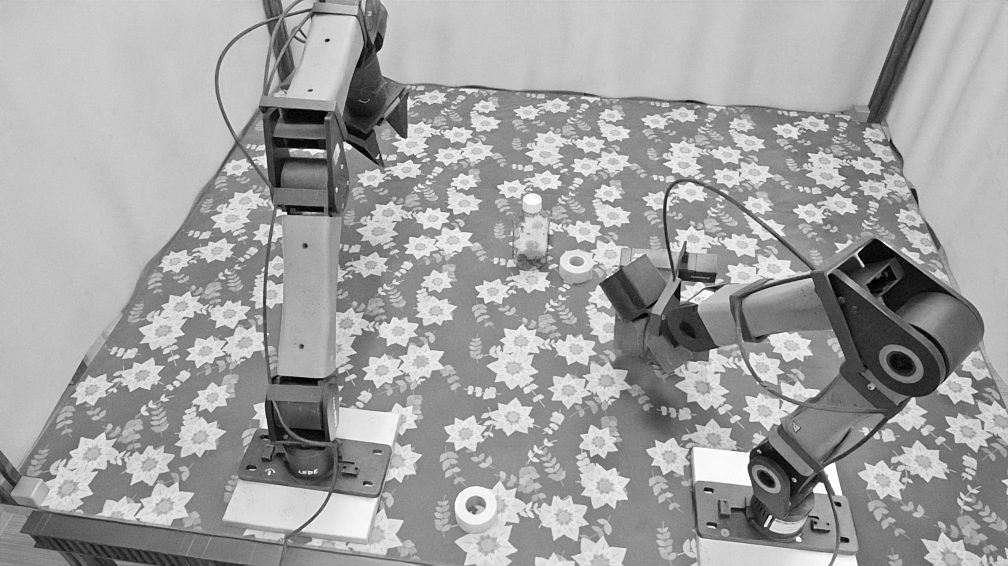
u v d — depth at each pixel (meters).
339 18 0.924
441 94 1.680
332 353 0.900
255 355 1.124
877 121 1.584
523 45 1.615
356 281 1.240
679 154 1.505
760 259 1.276
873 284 0.669
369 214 1.368
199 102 1.380
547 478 0.970
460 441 1.012
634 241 1.311
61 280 1.055
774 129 1.572
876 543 0.902
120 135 1.151
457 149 1.520
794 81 1.584
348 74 0.902
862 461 0.986
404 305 1.199
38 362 1.015
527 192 1.415
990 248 1.142
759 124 1.586
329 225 0.862
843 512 0.905
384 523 0.925
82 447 1.006
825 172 1.459
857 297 0.618
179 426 1.031
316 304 0.877
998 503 0.940
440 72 1.691
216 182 1.442
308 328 0.877
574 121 1.596
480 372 1.099
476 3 1.574
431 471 0.979
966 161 1.239
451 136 1.555
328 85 0.862
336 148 0.845
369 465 0.956
